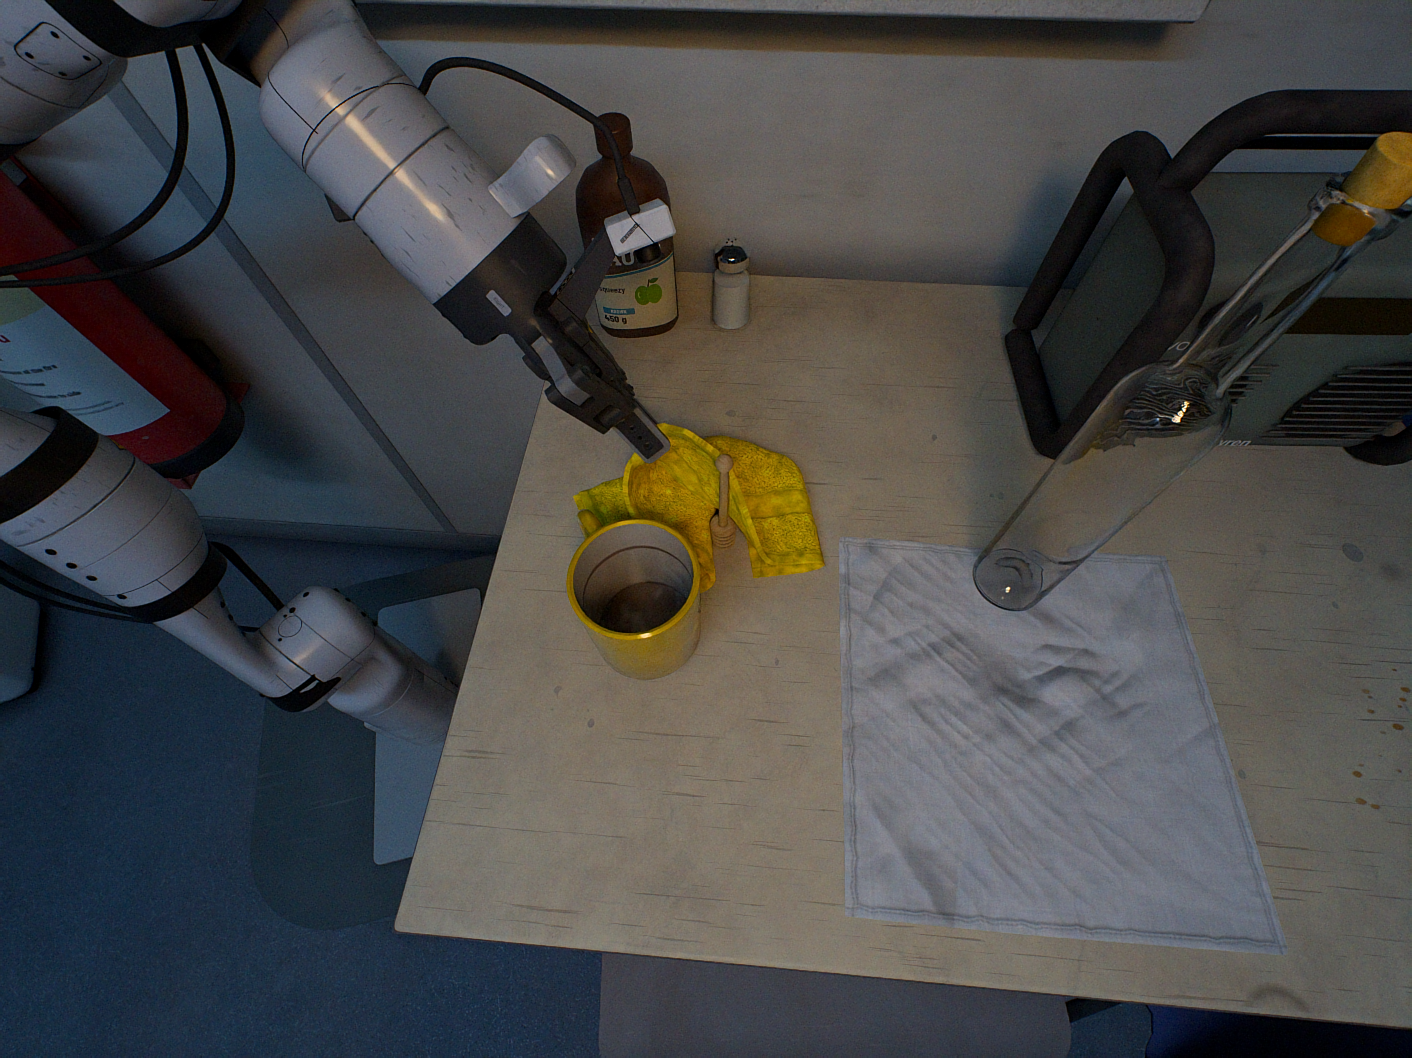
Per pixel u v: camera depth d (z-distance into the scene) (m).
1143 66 0.489
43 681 1.209
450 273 0.323
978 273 0.661
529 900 0.384
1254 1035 0.575
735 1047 0.583
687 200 0.615
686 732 0.433
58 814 1.093
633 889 0.387
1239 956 0.367
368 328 0.799
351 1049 0.932
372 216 0.309
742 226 0.635
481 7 0.490
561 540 0.508
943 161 0.564
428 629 0.928
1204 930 0.373
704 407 0.574
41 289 0.615
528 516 0.519
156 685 1.203
